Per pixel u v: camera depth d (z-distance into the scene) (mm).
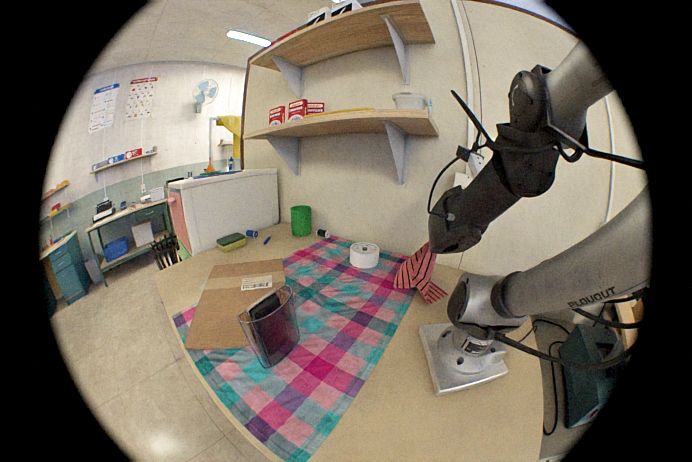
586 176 203
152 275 1422
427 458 104
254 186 702
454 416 152
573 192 252
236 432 467
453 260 532
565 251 73
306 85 596
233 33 1154
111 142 907
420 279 376
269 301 232
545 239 345
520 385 155
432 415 162
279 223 838
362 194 632
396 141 442
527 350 131
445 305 374
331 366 247
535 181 129
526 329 261
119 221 1368
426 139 468
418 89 421
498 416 125
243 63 2134
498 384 176
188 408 474
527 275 117
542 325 330
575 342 162
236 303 346
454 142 429
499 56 239
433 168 486
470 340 206
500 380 181
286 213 857
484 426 120
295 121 441
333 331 314
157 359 647
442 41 310
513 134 124
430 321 333
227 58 1797
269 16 1067
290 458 109
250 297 369
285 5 920
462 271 503
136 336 701
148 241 1632
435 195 508
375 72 460
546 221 333
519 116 102
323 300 390
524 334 251
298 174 747
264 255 558
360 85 501
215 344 242
